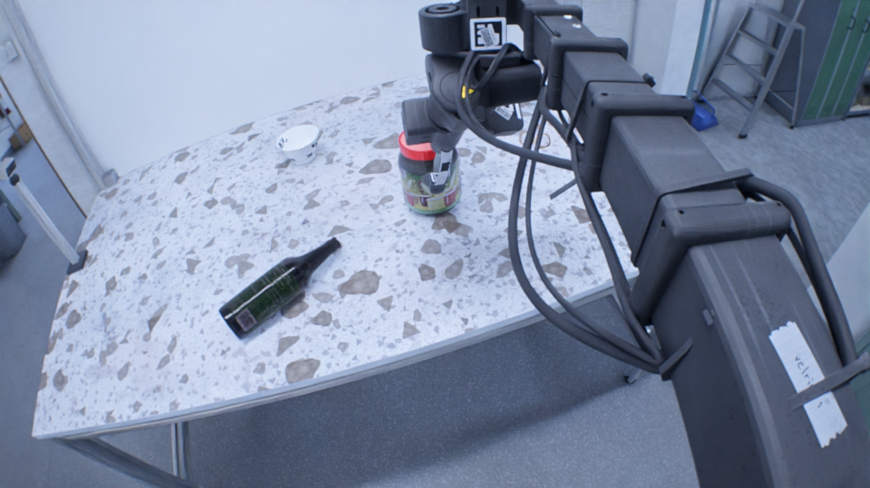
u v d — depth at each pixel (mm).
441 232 705
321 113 1009
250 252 712
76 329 618
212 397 529
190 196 846
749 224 115
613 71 207
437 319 596
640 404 1167
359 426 1212
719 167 146
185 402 523
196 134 990
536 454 1111
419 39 1021
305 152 834
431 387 1286
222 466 1117
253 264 693
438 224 717
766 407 81
